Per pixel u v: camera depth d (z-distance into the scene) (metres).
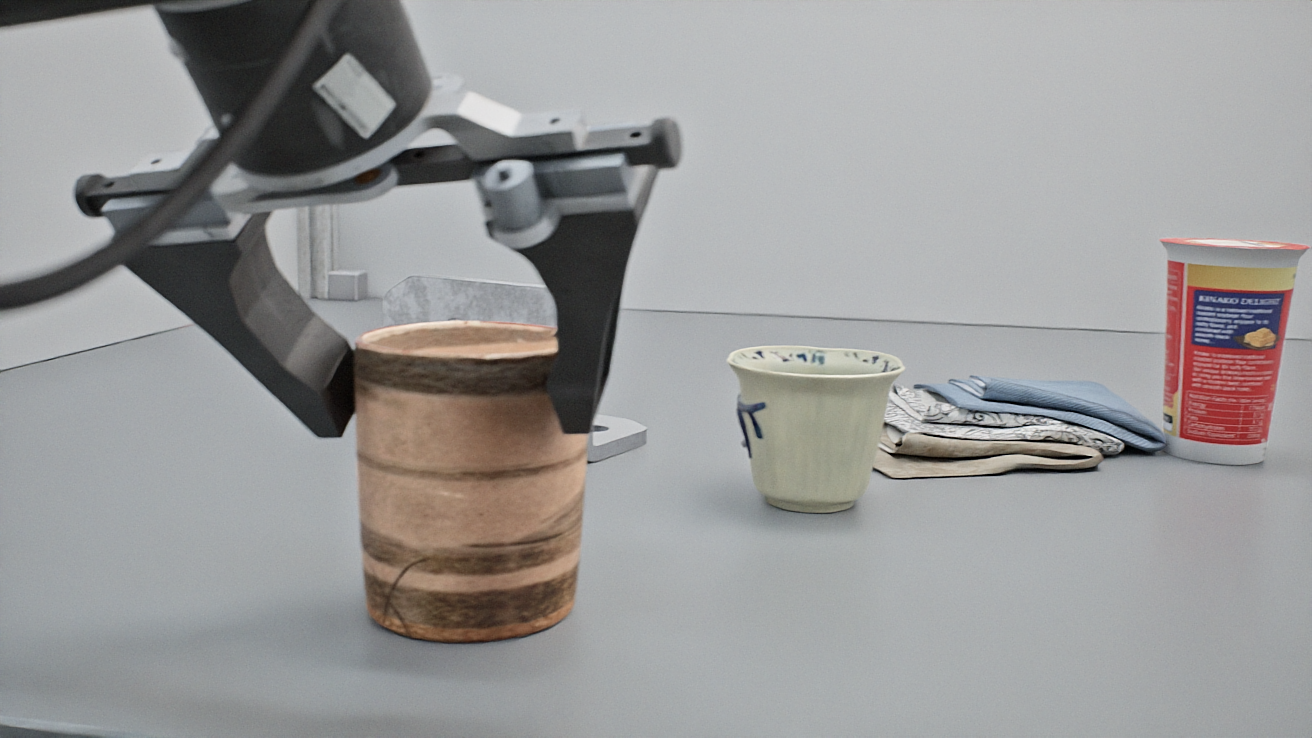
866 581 0.444
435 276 0.635
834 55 1.111
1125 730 0.331
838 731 0.328
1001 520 0.522
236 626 0.391
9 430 0.646
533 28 1.159
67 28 0.855
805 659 0.375
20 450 0.605
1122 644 0.390
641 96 1.150
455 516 0.370
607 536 0.490
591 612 0.409
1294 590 0.442
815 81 1.118
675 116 1.147
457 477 0.368
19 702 0.334
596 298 0.332
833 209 1.133
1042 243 1.102
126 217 0.352
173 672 0.356
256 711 0.333
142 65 0.943
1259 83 1.047
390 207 1.215
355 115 0.298
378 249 1.224
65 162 0.861
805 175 1.133
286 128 0.296
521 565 0.379
